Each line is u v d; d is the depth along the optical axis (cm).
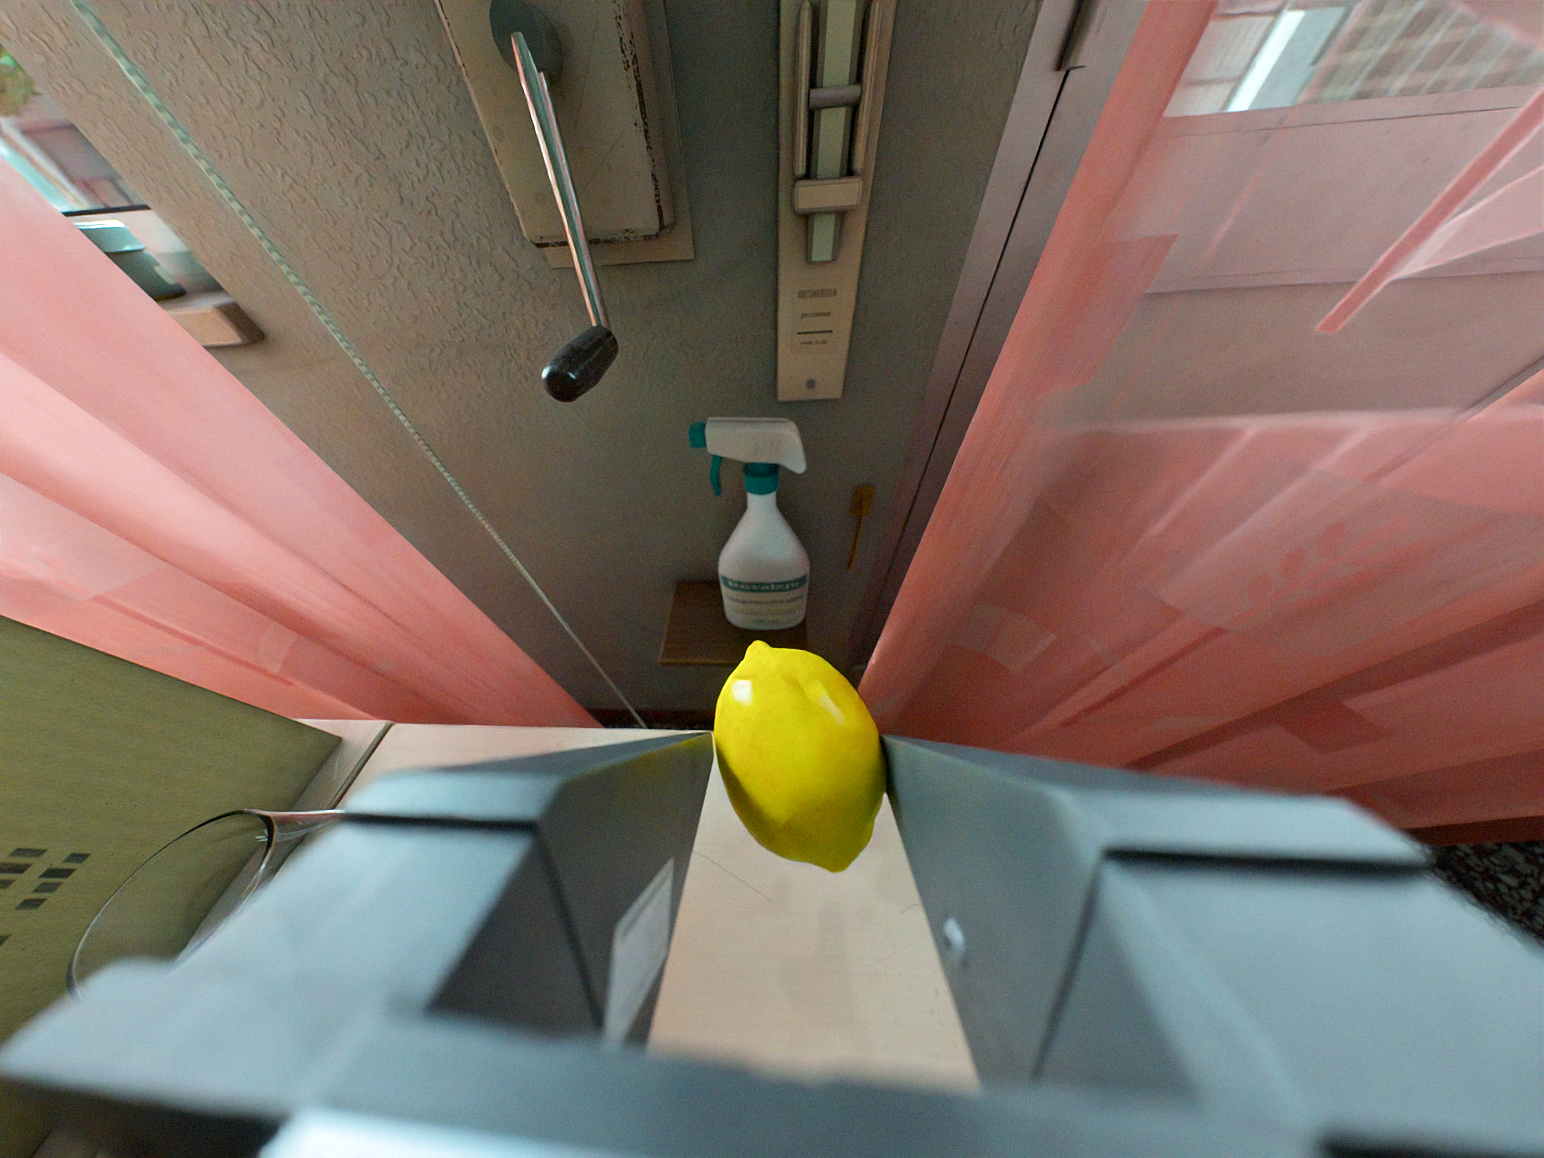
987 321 30.1
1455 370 32.8
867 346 29.9
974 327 30.4
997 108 20.7
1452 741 30.2
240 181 24.1
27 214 13.5
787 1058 14.9
